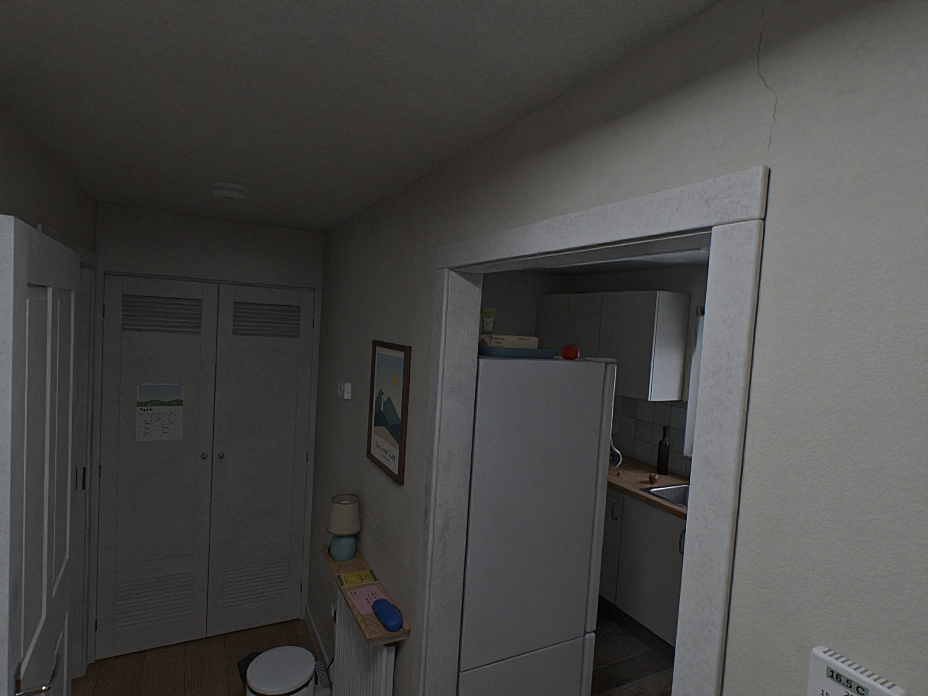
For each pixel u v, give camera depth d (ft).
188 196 7.317
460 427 5.044
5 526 3.207
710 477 2.317
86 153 5.492
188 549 9.091
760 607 2.144
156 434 8.720
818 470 1.961
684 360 11.295
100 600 8.514
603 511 6.168
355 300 7.730
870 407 1.817
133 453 8.591
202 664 8.656
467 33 2.779
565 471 5.846
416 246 5.637
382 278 6.637
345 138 4.537
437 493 4.982
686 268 11.355
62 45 3.186
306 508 9.982
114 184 6.855
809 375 2.000
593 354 12.413
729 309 2.259
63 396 4.861
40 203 5.264
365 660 5.972
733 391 2.231
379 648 5.594
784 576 2.061
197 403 8.979
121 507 8.570
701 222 2.398
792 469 2.046
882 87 1.814
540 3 2.484
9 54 3.348
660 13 2.506
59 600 4.917
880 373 1.794
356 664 6.278
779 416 2.098
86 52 3.257
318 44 2.988
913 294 1.718
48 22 2.930
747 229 2.196
